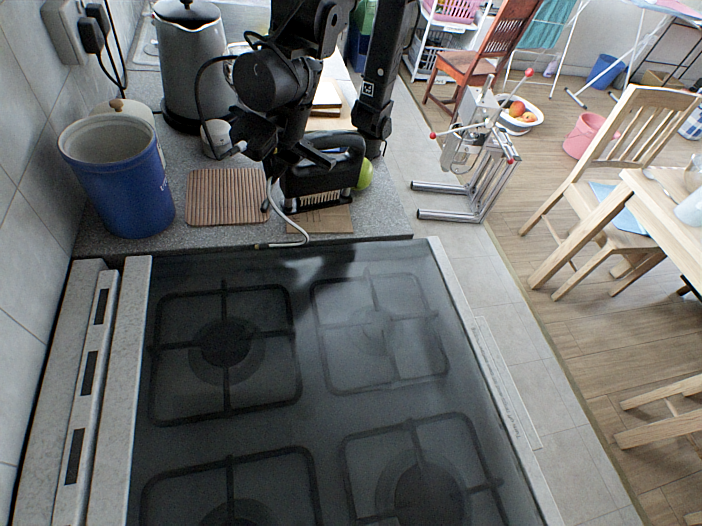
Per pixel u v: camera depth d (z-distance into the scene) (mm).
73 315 509
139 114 612
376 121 722
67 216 562
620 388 1652
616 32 3537
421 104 2857
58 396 446
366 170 725
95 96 703
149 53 937
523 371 1616
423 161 2409
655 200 1263
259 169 751
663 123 1620
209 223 646
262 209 673
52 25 533
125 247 591
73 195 587
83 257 572
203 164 737
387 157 2364
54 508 377
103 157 575
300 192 651
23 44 470
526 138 2842
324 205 714
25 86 472
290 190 637
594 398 1598
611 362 1728
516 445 510
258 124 444
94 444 431
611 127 1550
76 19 562
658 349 1827
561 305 1885
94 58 710
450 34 3182
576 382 1630
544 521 461
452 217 2075
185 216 645
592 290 1989
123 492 401
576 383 1627
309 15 383
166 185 591
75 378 462
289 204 683
